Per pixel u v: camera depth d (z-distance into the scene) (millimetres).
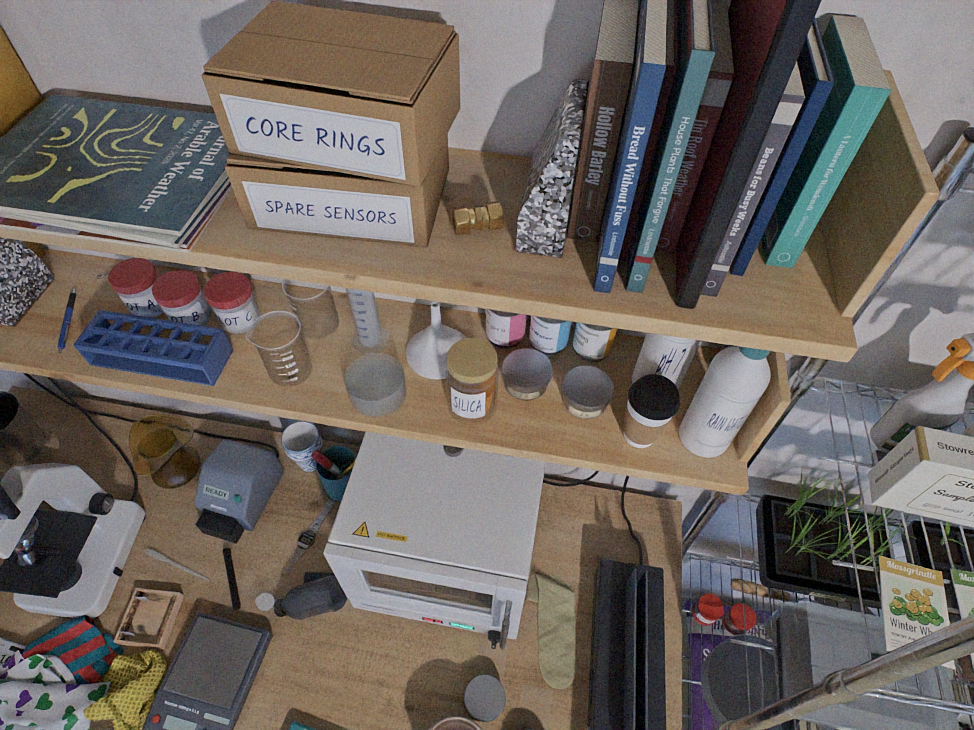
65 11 728
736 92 507
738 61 516
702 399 791
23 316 993
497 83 703
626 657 1068
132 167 699
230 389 918
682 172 591
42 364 939
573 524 1319
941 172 647
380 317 1006
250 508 1258
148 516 1313
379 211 637
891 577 755
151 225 642
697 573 1707
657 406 787
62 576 1101
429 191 643
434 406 906
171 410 1501
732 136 497
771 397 774
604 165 602
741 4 538
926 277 805
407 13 660
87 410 1457
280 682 1129
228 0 683
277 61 556
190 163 705
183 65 757
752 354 707
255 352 959
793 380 951
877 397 951
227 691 1086
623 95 544
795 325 613
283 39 580
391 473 1051
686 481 851
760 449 1100
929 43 593
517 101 716
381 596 1109
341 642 1171
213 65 550
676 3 561
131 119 755
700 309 623
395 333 987
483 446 875
